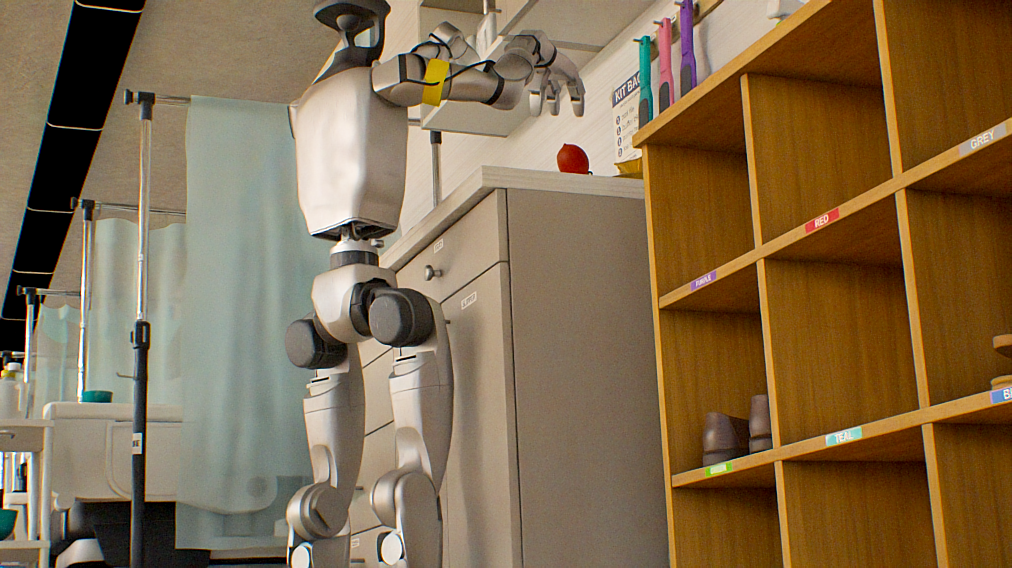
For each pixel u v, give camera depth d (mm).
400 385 2406
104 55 5412
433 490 2368
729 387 2221
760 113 1998
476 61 2965
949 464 1590
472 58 2947
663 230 2246
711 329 2235
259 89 5948
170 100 3713
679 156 2291
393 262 2855
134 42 5446
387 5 2668
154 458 3704
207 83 5862
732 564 2147
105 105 5894
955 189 1676
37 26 5274
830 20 1850
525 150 3693
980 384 1635
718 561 2139
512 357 2352
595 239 2464
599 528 2334
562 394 2368
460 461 2508
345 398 2563
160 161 6741
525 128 3701
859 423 1933
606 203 2490
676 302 2169
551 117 3545
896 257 1968
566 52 3292
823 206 2000
